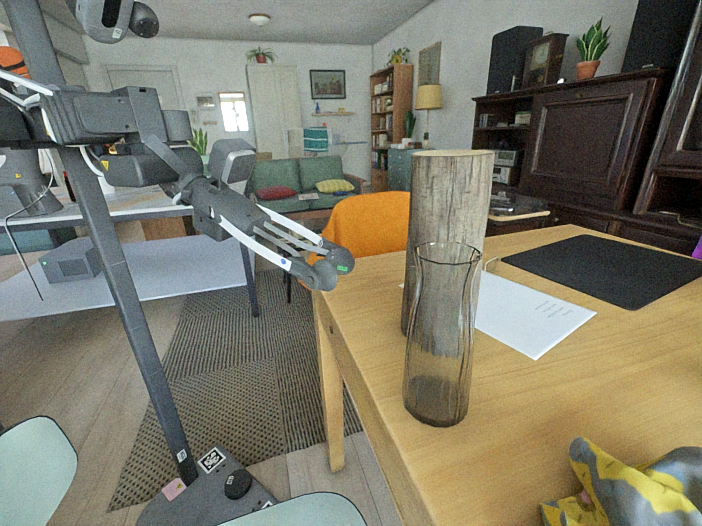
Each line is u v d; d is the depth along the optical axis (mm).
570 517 268
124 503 976
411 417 370
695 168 1444
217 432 1198
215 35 4612
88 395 1407
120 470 1081
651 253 777
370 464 1065
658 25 1553
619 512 232
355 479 1021
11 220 1439
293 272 360
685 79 1439
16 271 2828
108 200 1825
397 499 381
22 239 3233
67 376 1527
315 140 3874
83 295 1827
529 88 2148
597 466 262
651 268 700
